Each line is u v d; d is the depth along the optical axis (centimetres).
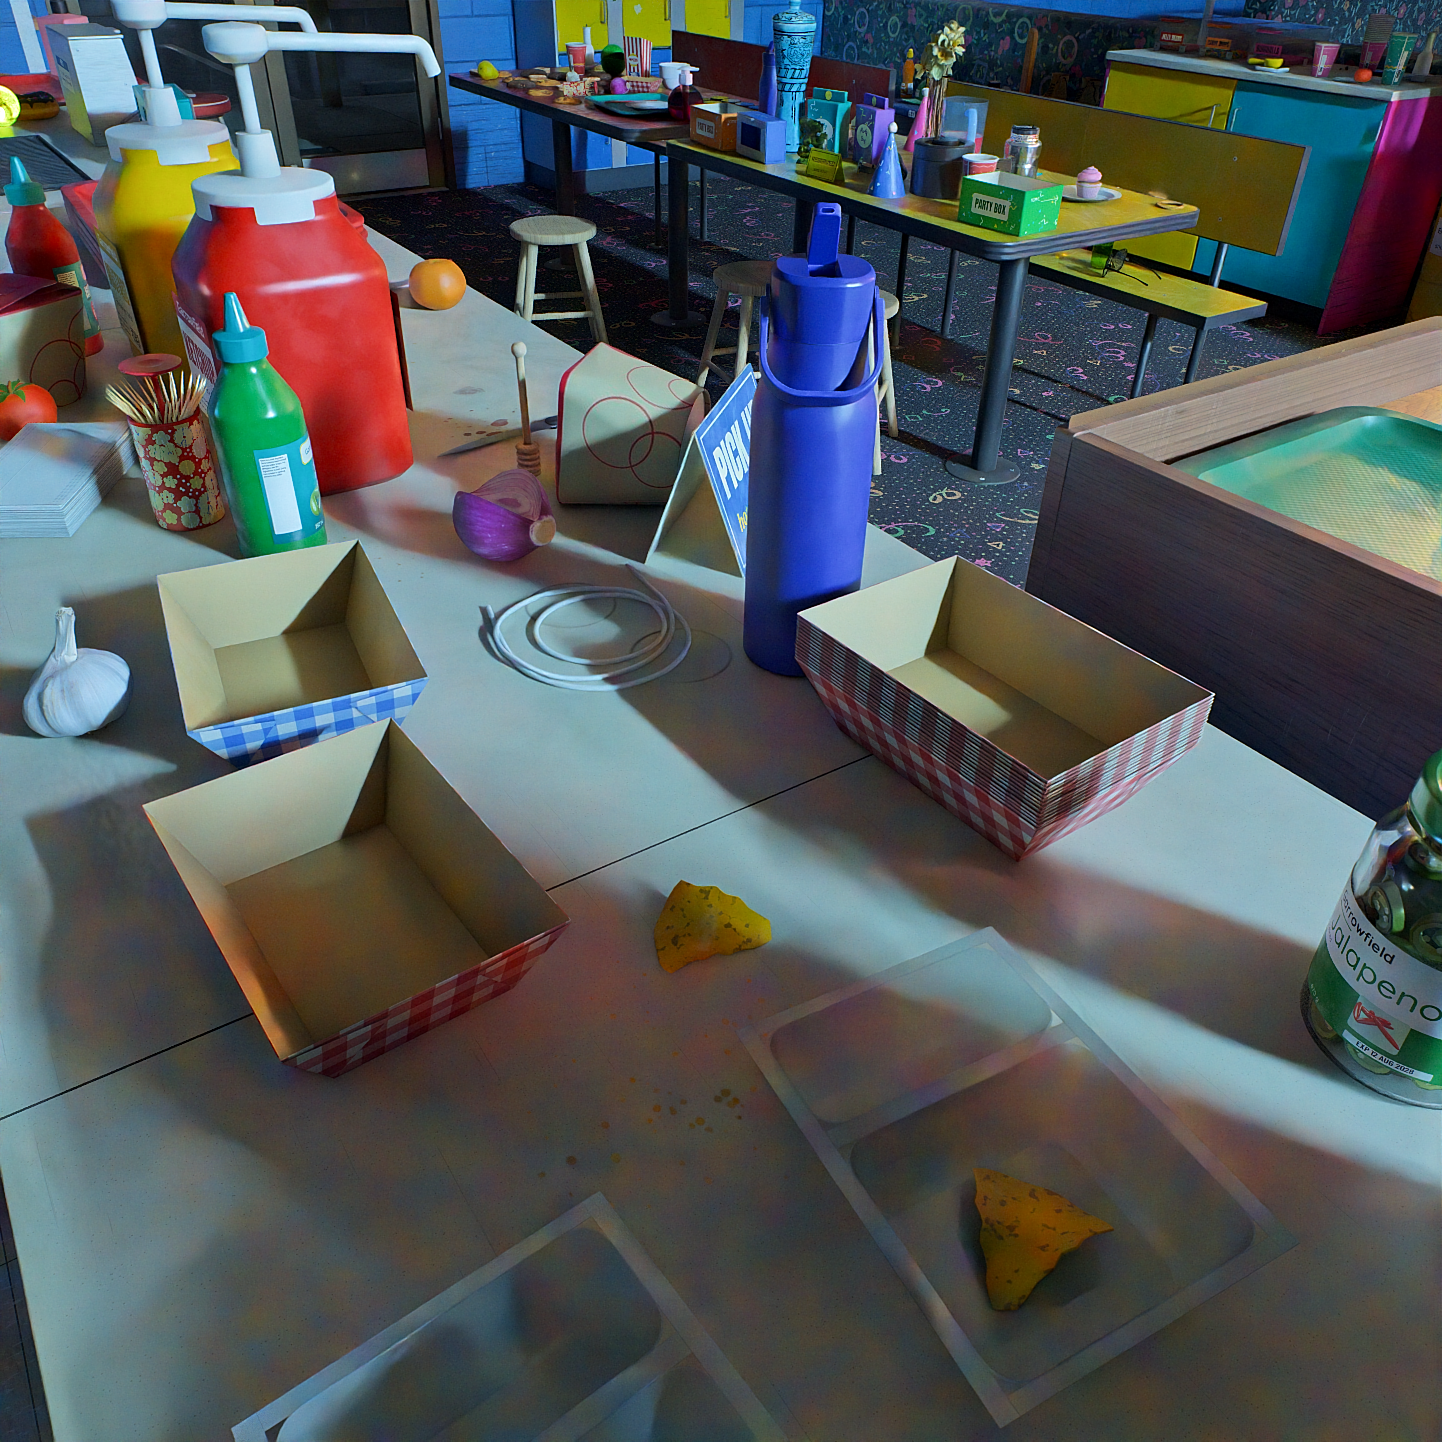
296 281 85.3
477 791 64.8
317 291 86.2
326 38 84.5
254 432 79.1
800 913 57.6
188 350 93.5
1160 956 55.7
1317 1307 42.0
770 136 338.7
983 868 60.5
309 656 75.5
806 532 68.5
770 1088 49.2
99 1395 38.8
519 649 76.8
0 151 200.8
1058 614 66.9
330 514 92.3
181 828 56.9
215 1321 40.9
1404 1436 38.6
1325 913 58.3
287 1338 40.5
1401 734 75.3
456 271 134.2
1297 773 82.6
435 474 98.8
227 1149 46.4
